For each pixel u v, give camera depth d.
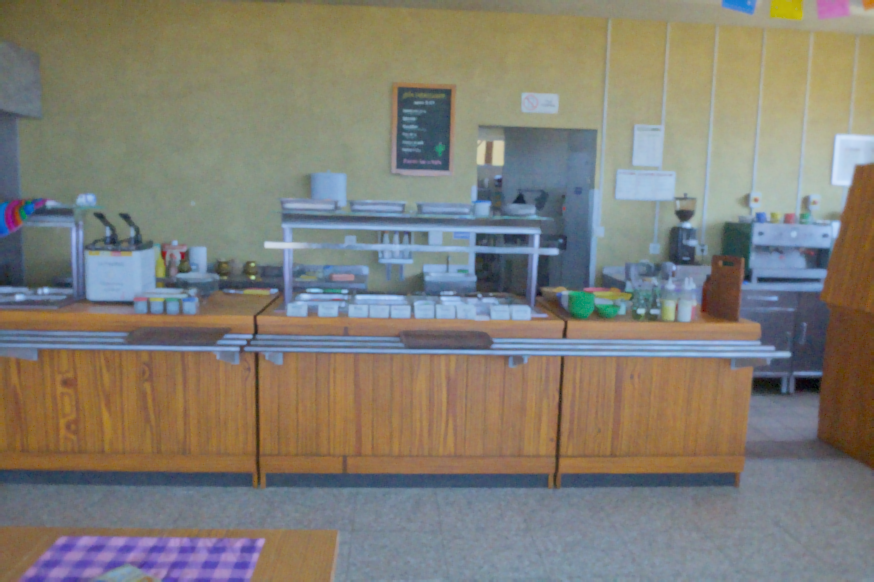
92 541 1.437
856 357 4.097
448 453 3.494
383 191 5.655
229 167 5.552
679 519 3.258
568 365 3.470
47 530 1.476
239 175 5.565
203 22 5.388
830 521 3.256
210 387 3.372
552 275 8.939
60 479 3.428
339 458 3.449
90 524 3.033
